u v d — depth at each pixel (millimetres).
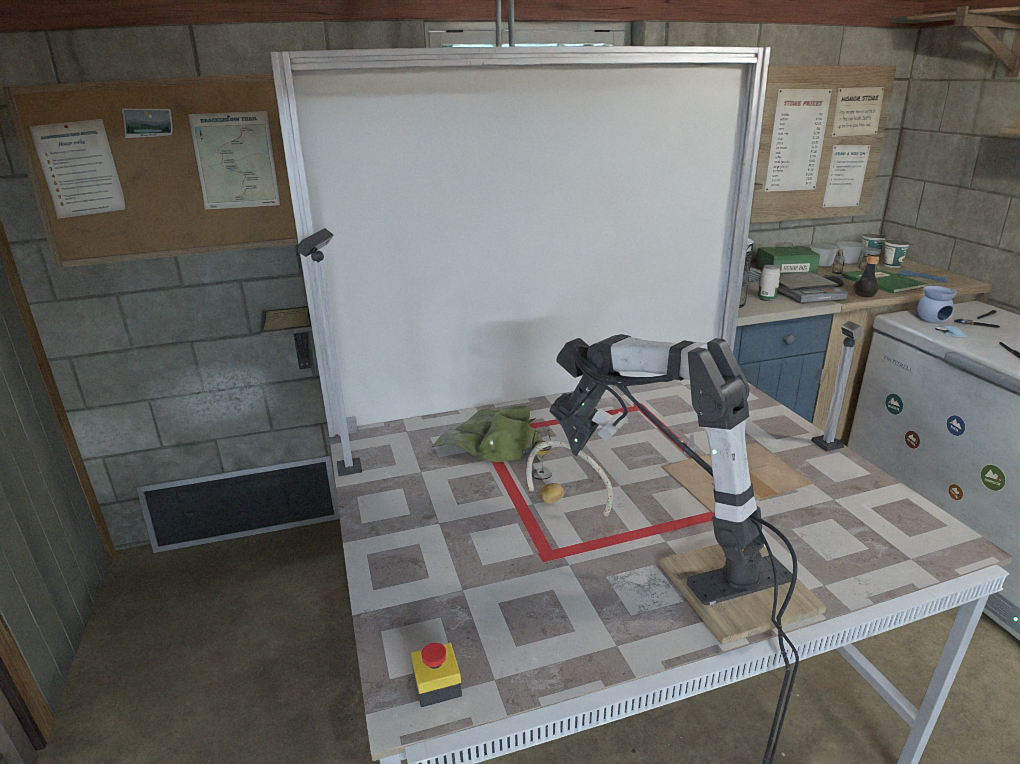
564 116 1682
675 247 1940
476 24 2222
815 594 1211
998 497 1962
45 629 1863
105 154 1962
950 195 2606
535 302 1875
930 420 2170
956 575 1241
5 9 1751
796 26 2454
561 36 2319
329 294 1686
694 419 1852
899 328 2237
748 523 1168
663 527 1410
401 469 1649
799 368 2396
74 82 1874
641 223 1874
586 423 1352
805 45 2497
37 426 2019
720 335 2107
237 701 1886
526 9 2157
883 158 2818
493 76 1589
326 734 1785
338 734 1785
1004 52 2215
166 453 2422
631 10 2255
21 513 1836
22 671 1698
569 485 1566
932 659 1952
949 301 2201
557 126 1687
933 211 2694
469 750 962
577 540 1378
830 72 2532
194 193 2083
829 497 1491
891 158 2830
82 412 2270
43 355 2135
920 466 2236
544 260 1830
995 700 1806
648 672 1063
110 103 1913
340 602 2255
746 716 1803
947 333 2135
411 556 1343
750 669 1098
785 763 1669
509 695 1029
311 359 2446
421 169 1629
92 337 2180
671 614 1178
